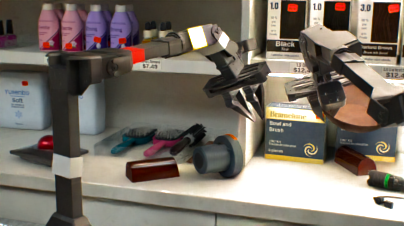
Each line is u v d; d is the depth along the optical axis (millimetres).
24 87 1591
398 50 1389
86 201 1244
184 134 1521
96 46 1406
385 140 1358
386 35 1206
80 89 856
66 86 843
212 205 1130
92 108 1548
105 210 1235
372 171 1191
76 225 884
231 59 1148
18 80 1591
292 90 1160
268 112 1354
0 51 1464
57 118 870
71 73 840
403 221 1027
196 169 1221
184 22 1531
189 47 1061
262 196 1135
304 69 1248
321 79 1119
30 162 1332
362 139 1370
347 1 1213
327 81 1091
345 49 1014
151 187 1178
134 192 1175
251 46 1200
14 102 1607
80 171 887
